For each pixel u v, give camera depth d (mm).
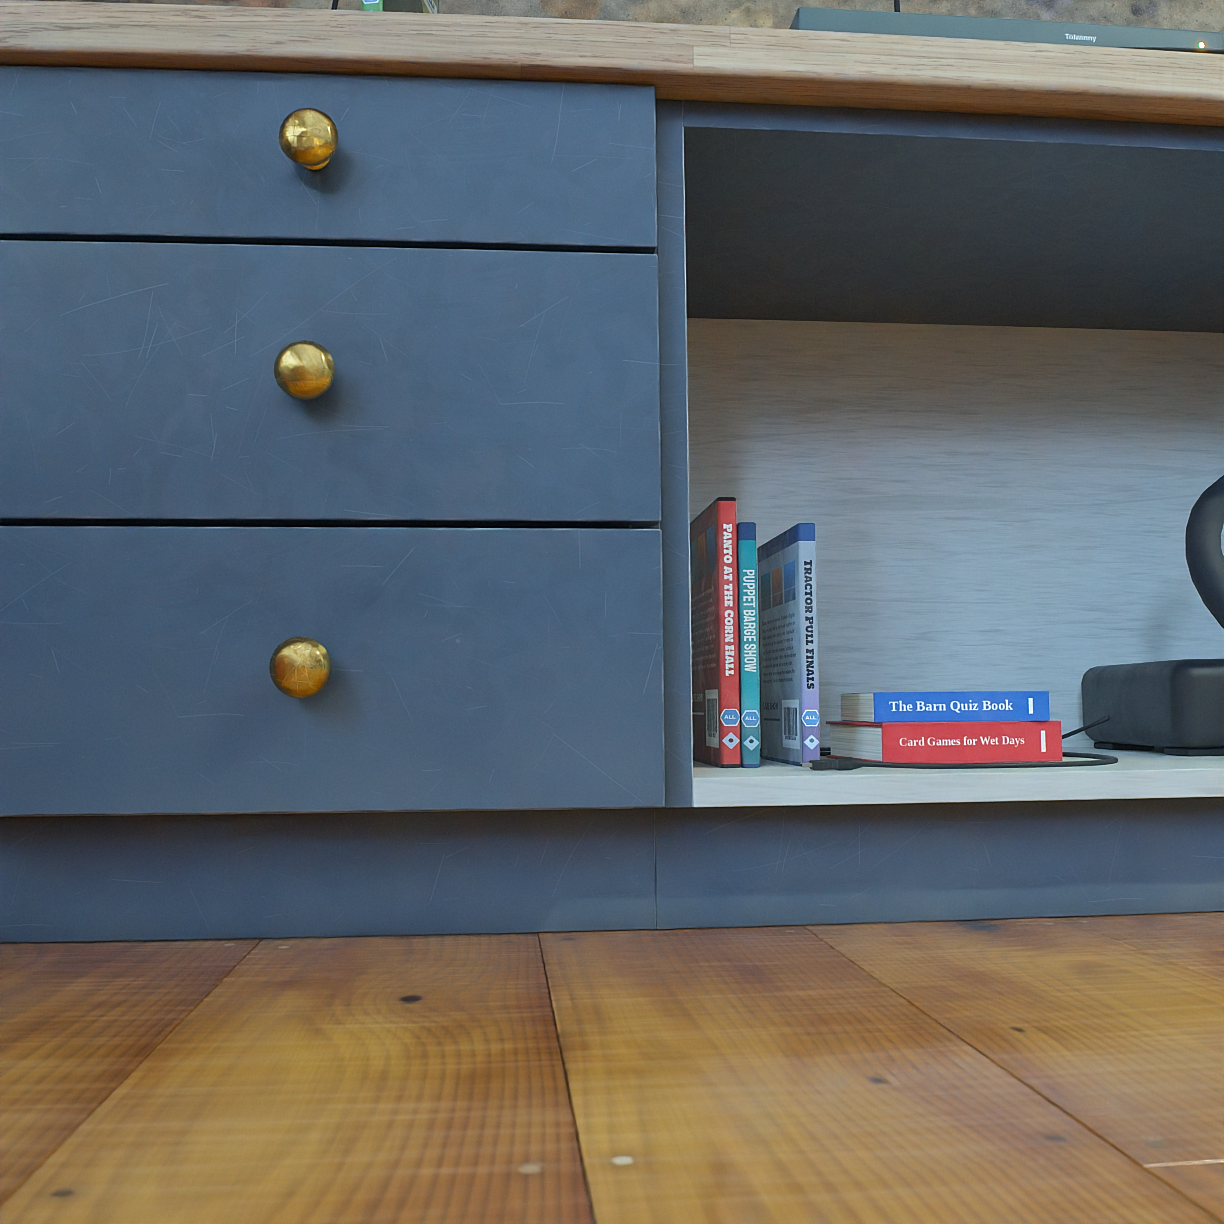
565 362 726
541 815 763
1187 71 764
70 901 732
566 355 727
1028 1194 345
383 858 752
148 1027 535
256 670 695
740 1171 366
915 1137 393
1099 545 1172
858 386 1162
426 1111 423
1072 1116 411
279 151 720
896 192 868
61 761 681
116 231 707
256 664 695
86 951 704
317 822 750
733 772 785
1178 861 800
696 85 750
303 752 694
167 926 737
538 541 716
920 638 1148
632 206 738
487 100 735
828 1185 354
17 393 695
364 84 728
